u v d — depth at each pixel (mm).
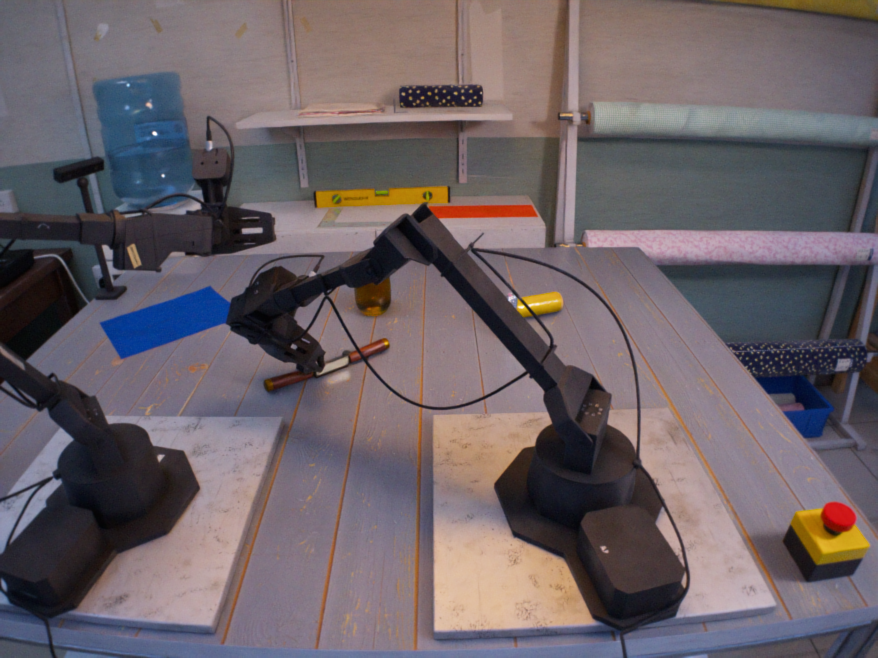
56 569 557
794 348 1907
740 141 1878
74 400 630
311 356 898
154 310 1281
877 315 2206
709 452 818
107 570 619
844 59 1733
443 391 979
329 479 791
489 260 1509
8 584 555
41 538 590
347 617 595
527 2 1679
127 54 1721
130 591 595
